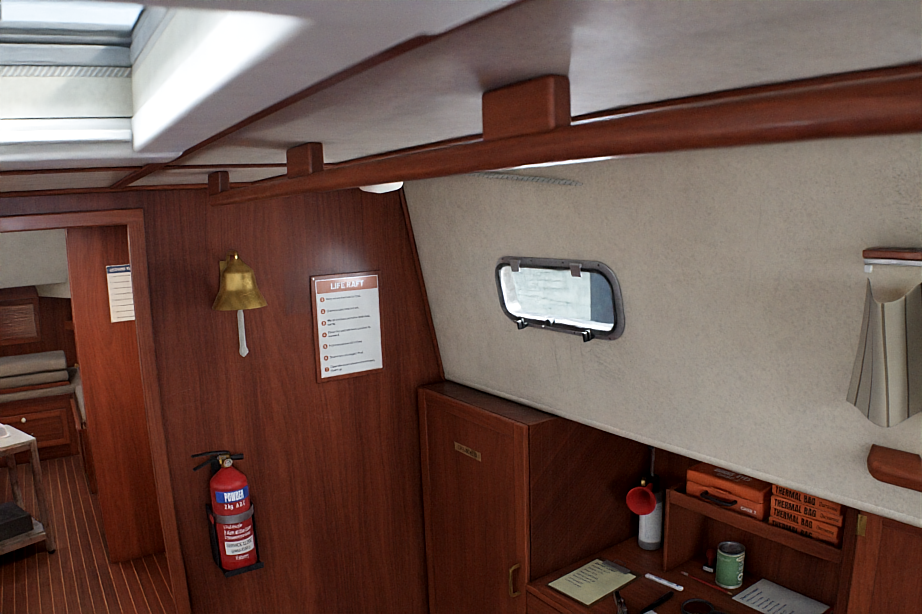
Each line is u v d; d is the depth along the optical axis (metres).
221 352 1.899
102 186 1.646
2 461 4.916
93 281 3.340
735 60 0.499
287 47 0.284
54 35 0.594
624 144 0.488
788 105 0.377
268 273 1.958
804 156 1.067
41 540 3.726
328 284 2.060
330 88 0.580
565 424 1.880
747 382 1.304
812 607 1.611
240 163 1.276
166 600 3.140
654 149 0.471
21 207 1.567
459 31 0.411
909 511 1.077
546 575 1.892
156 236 1.768
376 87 0.587
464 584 2.149
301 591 2.099
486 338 2.040
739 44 0.447
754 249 1.204
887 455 1.063
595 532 1.997
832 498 1.204
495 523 1.963
